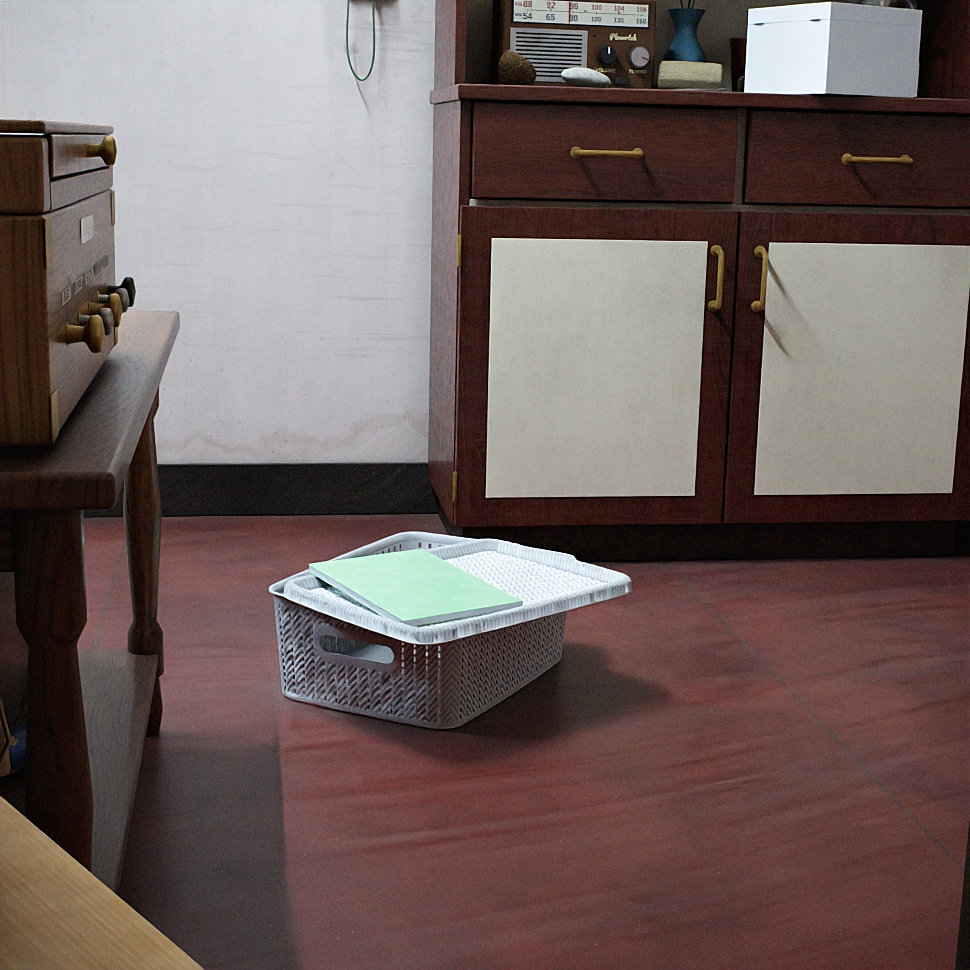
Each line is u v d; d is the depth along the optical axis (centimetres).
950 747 190.5
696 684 210.7
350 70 284.5
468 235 252.4
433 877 153.8
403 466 300.2
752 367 264.0
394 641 191.2
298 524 292.4
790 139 256.8
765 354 263.7
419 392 298.9
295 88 283.8
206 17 279.0
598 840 162.8
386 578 196.7
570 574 207.8
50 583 97.8
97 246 128.2
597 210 254.6
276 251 289.4
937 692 209.8
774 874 156.1
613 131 252.3
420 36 285.1
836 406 267.5
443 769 180.2
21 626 99.0
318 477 298.3
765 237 259.6
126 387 126.9
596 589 196.5
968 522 306.7
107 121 280.2
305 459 298.4
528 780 177.7
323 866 155.5
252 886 151.0
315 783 175.5
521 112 249.5
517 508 263.2
